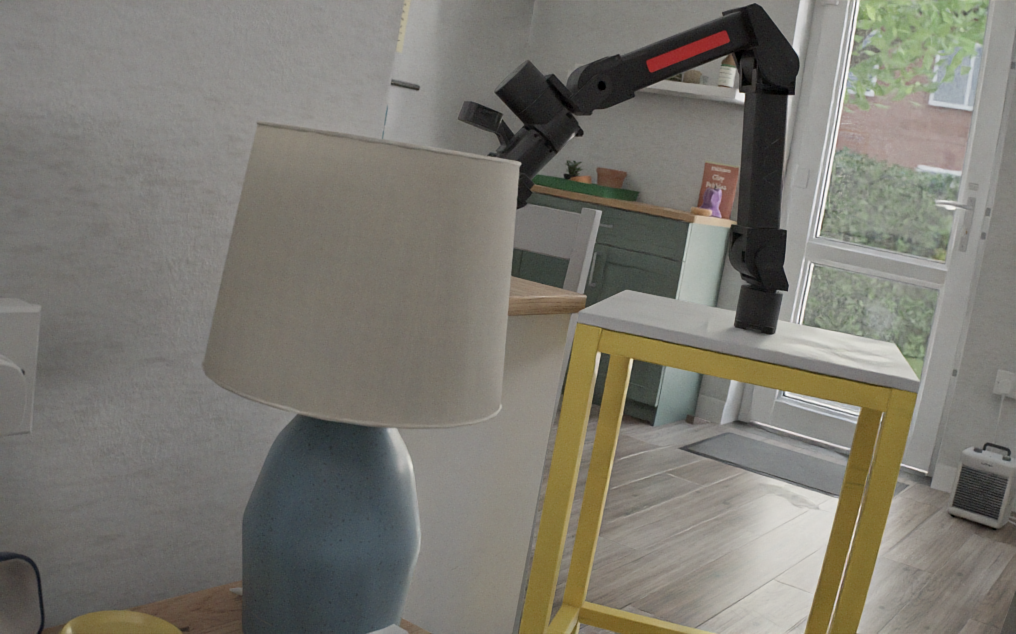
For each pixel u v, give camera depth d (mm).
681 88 4133
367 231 624
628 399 4143
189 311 777
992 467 3275
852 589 1276
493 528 1517
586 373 1350
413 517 730
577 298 1544
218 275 793
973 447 3414
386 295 629
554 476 1374
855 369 1254
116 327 727
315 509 687
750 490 3348
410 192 627
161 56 707
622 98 1343
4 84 617
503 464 1501
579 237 1741
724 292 4252
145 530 784
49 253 670
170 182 738
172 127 729
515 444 1514
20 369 633
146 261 736
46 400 691
